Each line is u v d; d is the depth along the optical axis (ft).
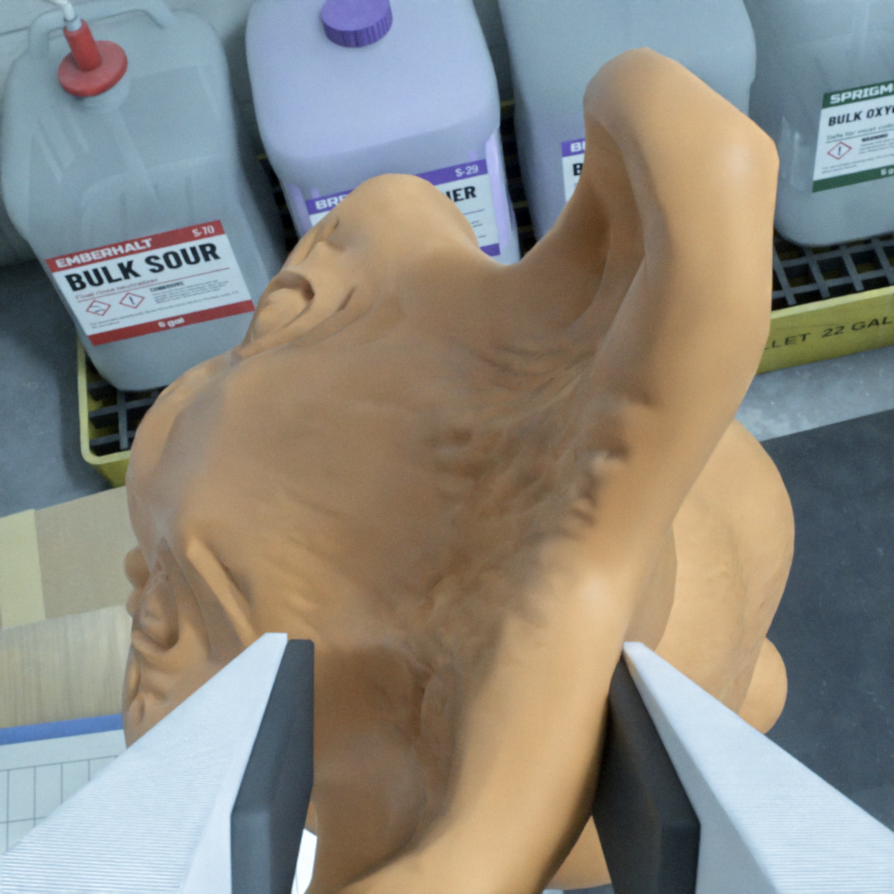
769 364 5.724
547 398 0.365
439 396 0.421
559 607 0.315
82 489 5.900
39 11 5.387
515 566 0.342
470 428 0.402
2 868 0.181
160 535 0.505
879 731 4.943
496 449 0.382
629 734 0.276
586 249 0.409
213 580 0.445
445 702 0.350
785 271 5.524
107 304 5.030
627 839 0.270
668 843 0.233
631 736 0.275
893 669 5.054
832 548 5.328
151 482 0.513
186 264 4.924
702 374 0.279
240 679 0.289
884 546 5.305
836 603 5.213
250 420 0.447
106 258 4.823
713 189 0.259
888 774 4.859
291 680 0.301
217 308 5.159
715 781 0.231
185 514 0.451
